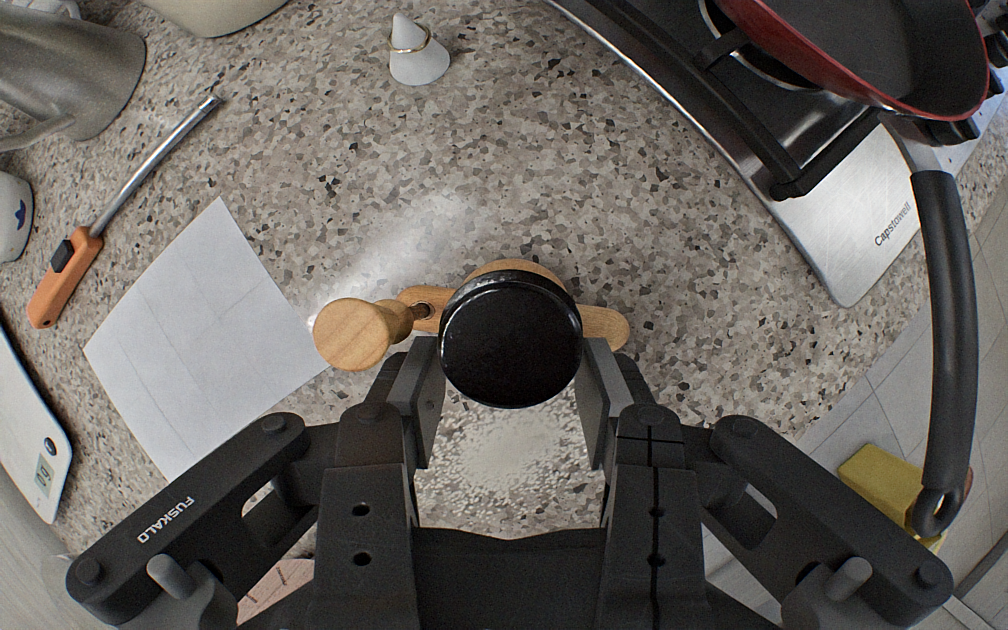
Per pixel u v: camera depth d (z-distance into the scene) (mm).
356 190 205
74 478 229
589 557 52
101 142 195
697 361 218
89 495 230
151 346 214
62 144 192
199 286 209
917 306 215
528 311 93
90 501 231
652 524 51
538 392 95
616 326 148
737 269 212
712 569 1240
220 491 57
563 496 227
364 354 84
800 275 212
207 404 219
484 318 93
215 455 65
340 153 202
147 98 192
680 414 221
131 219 203
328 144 201
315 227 207
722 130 196
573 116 201
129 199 201
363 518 51
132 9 178
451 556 52
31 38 93
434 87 198
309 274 210
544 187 206
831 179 199
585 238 209
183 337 213
